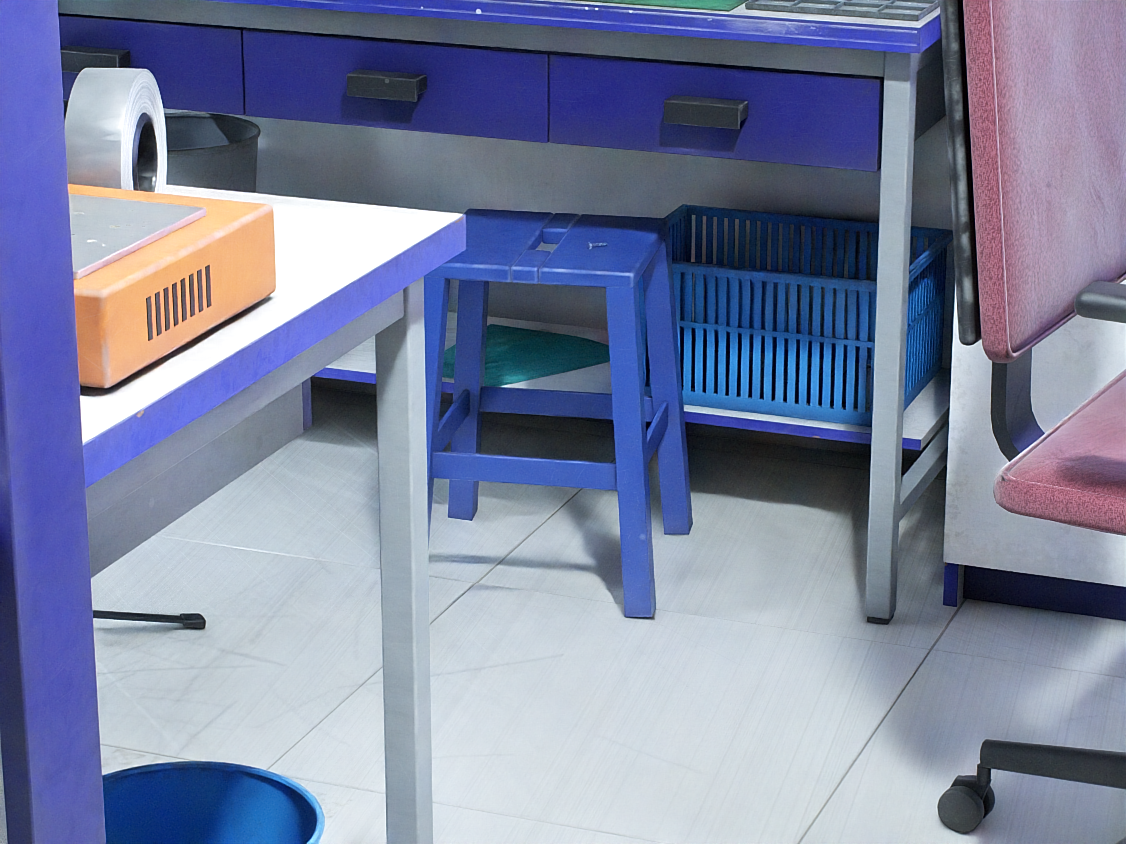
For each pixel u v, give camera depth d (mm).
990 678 3463
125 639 3580
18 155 1686
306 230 2329
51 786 1808
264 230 2105
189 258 2003
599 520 3971
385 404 2377
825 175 4115
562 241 3664
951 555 3633
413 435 2380
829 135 3452
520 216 3781
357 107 3671
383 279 2239
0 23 1651
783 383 3875
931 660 3514
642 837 3073
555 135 3582
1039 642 3568
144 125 2252
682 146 3525
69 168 2176
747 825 3098
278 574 3783
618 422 3577
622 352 3554
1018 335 2702
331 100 3681
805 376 3858
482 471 3644
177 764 2598
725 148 3506
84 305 1906
